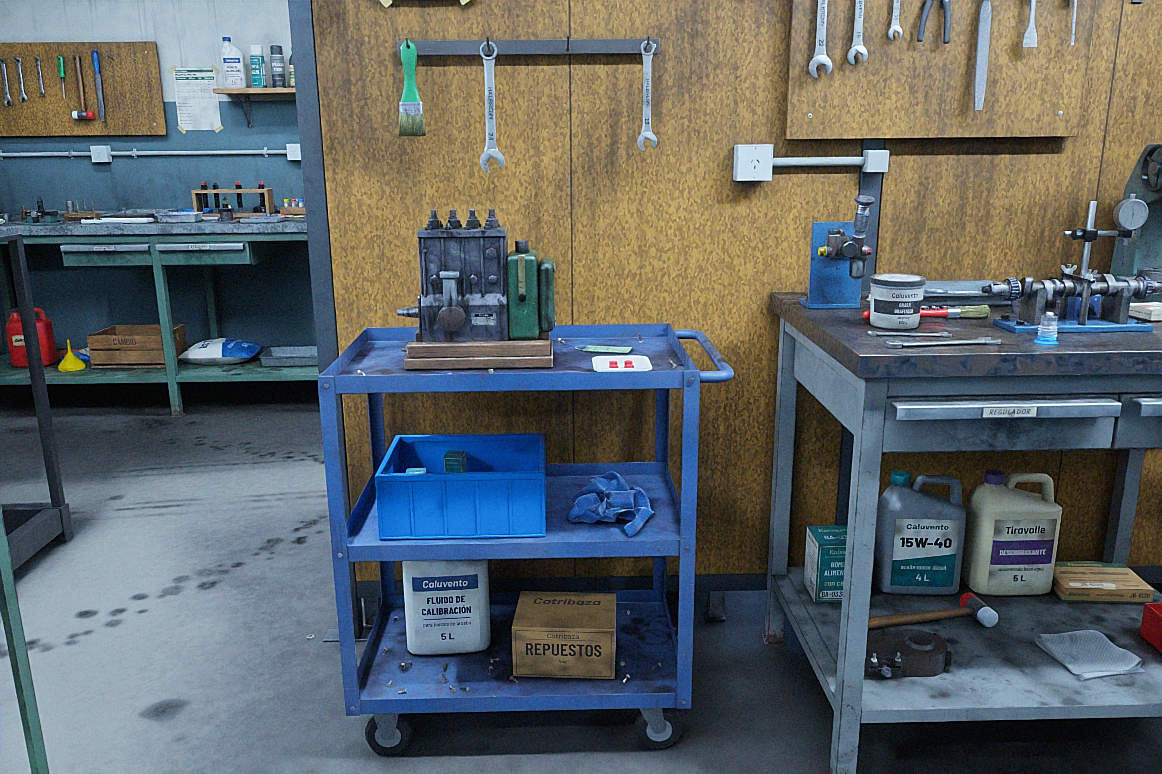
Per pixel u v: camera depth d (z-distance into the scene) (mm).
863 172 2110
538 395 2230
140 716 2086
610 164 2093
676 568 2357
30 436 4077
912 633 1931
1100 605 2129
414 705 1872
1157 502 2338
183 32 4518
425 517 1868
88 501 3334
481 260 1843
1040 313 1712
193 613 2537
